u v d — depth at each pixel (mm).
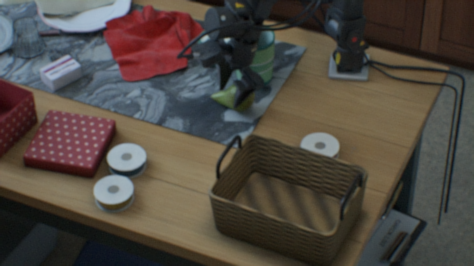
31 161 2251
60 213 2199
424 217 3176
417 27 3550
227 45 2262
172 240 2111
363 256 2467
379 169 2239
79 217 2180
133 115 2373
